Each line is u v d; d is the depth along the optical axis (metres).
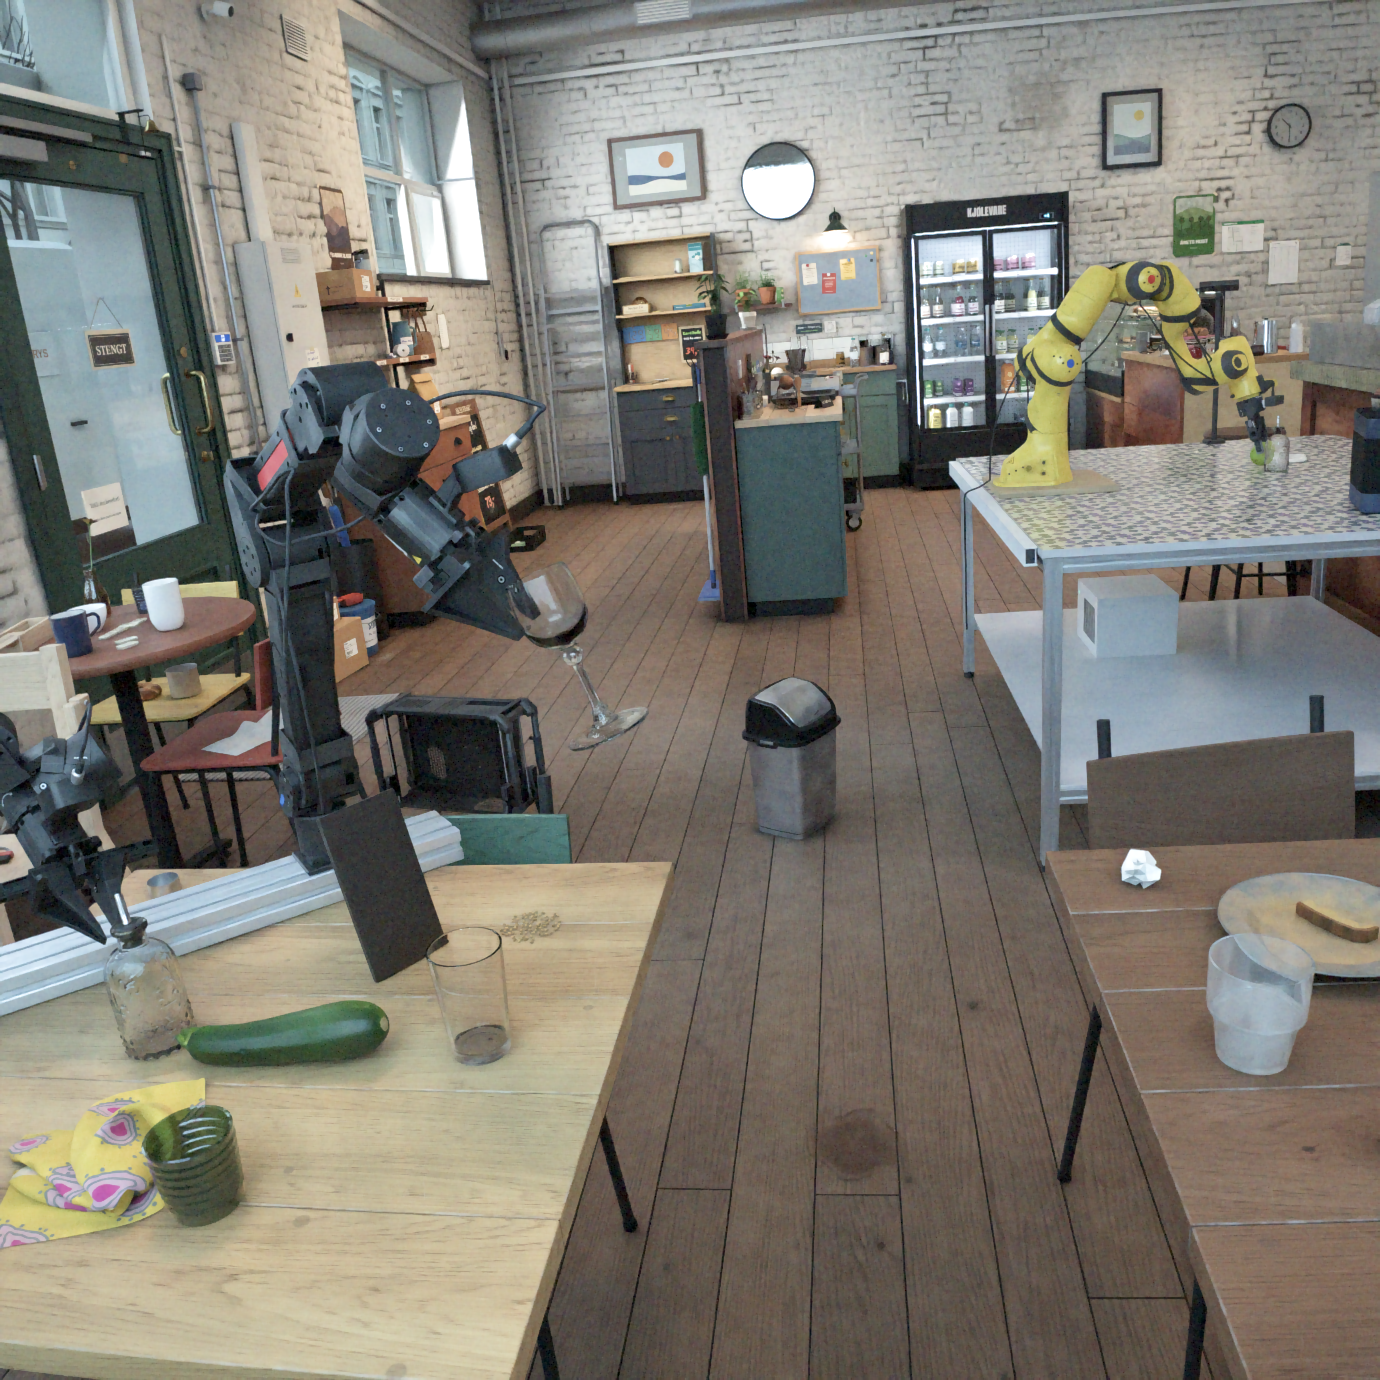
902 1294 1.602
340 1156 0.883
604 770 3.638
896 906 2.657
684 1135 1.970
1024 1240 1.673
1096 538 2.547
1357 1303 0.663
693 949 2.558
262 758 2.658
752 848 3.015
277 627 1.170
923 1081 2.049
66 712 2.005
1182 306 3.125
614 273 8.577
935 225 7.688
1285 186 7.891
